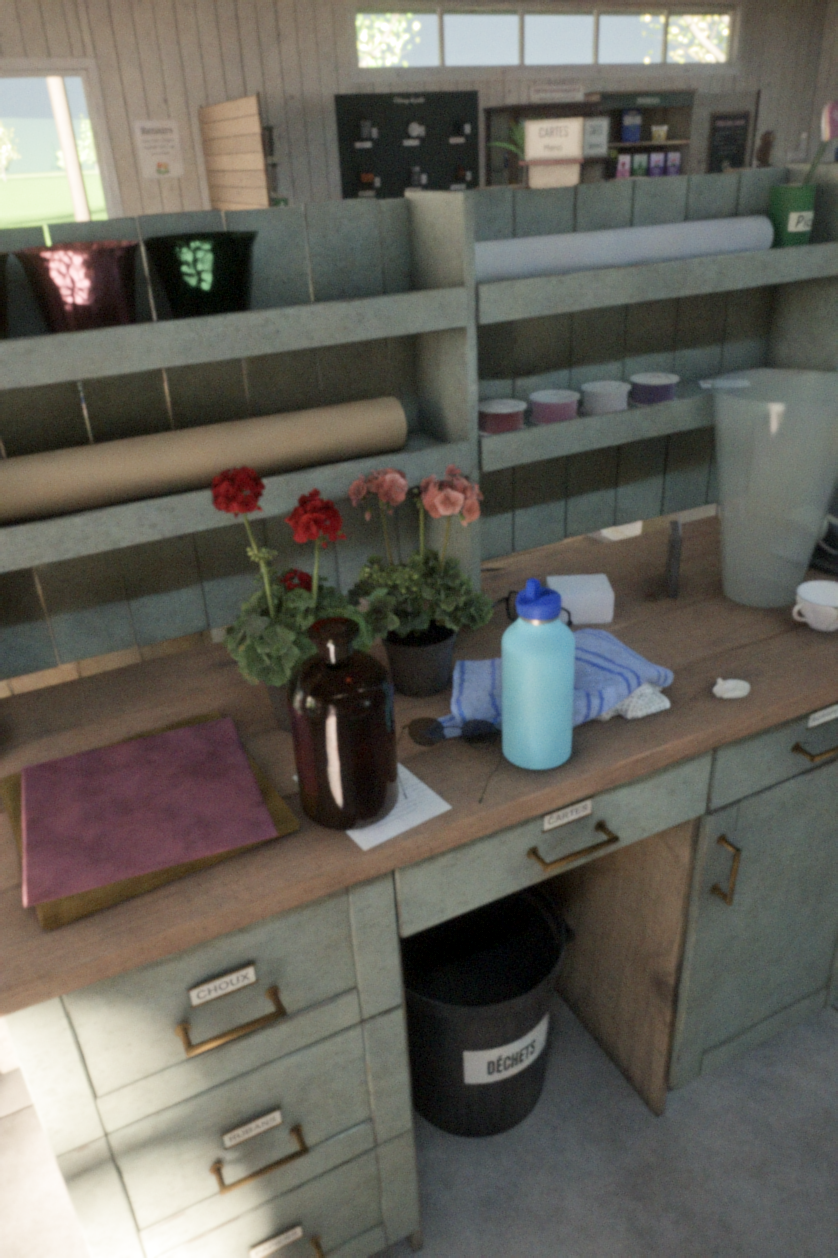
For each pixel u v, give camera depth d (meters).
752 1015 1.701
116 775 1.187
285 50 6.398
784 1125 1.699
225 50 6.235
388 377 1.476
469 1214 1.584
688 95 7.536
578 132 3.430
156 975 1.020
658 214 1.574
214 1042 1.048
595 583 1.580
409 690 1.343
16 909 1.001
